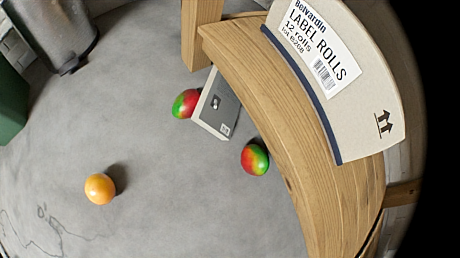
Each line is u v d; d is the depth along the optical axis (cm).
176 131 43.7
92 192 31.0
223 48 28.6
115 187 36.7
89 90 47.3
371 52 6.5
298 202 26.5
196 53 40.4
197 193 39.4
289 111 25.2
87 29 44.4
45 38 31.1
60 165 40.6
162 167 41.2
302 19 17.2
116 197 38.8
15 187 36.7
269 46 29.5
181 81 47.8
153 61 49.9
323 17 12.6
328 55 16.1
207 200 38.9
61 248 32.5
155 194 39.3
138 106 45.6
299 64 24.3
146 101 46.0
